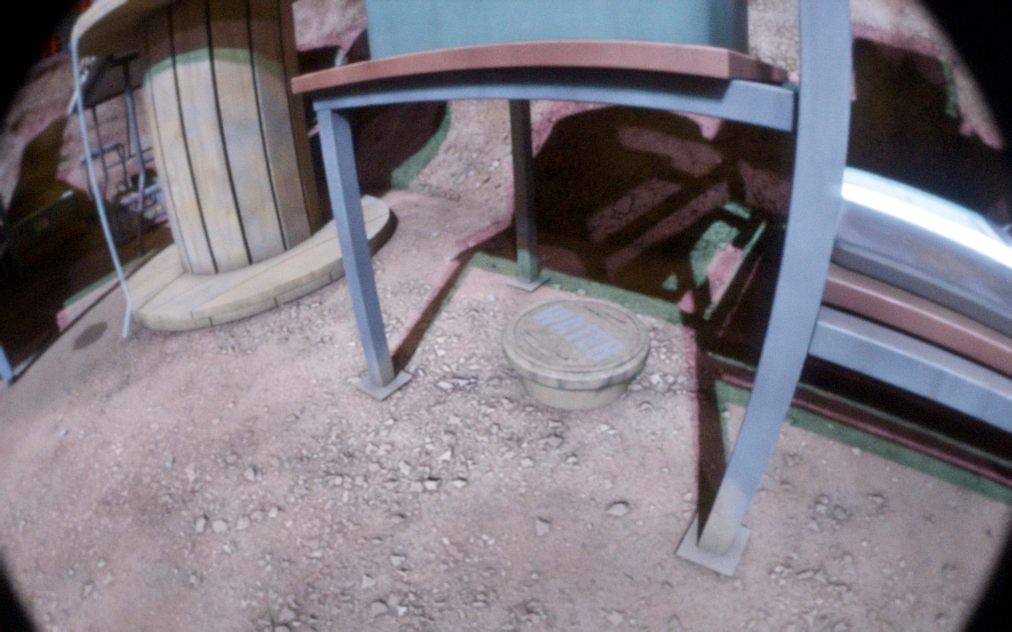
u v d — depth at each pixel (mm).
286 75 861
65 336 877
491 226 1126
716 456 502
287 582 398
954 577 286
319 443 562
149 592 365
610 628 352
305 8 1840
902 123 728
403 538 446
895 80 719
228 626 349
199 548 423
